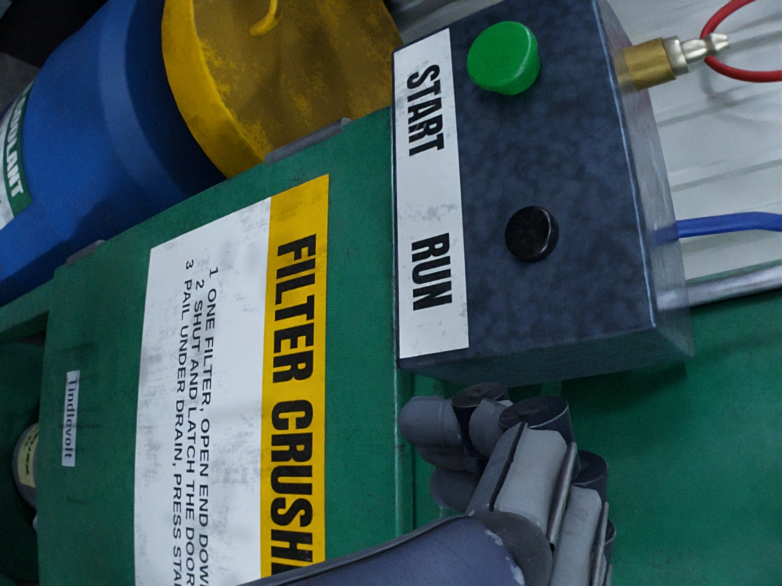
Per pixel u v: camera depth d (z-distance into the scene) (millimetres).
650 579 302
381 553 74
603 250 224
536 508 86
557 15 260
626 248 218
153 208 670
